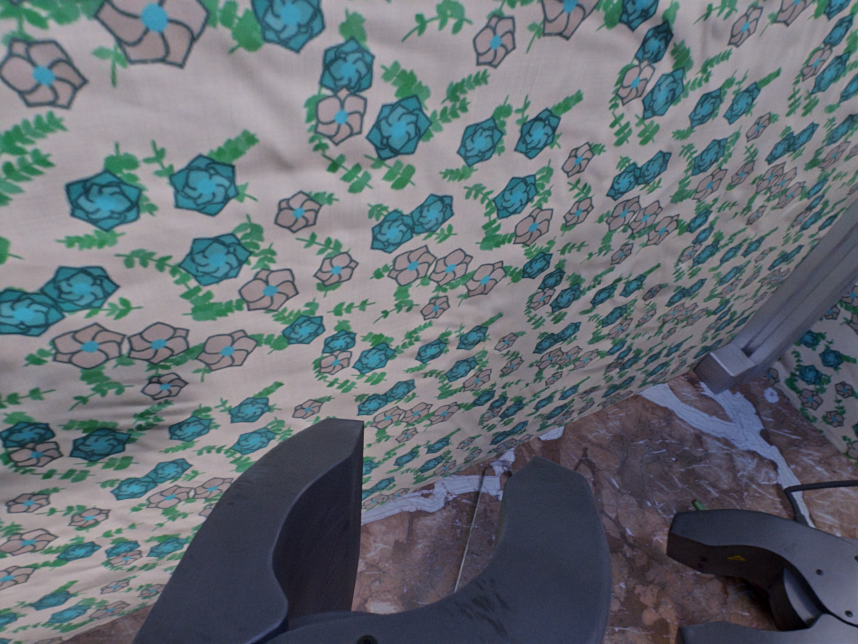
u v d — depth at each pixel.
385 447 0.373
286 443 0.147
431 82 0.178
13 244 0.153
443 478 0.477
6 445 0.208
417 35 0.164
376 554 0.426
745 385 0.600
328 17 0.148
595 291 0.348
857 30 0.271
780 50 0.253
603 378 0.483
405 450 0.393
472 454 0.467
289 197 0.185
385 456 0.384
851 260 0.466
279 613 0.094
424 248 0.238
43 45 0.123
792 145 0.328
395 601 0.405
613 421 0.543
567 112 0.218
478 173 0.220
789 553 0.323
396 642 0.090
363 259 0.225
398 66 0.169
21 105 0.129
